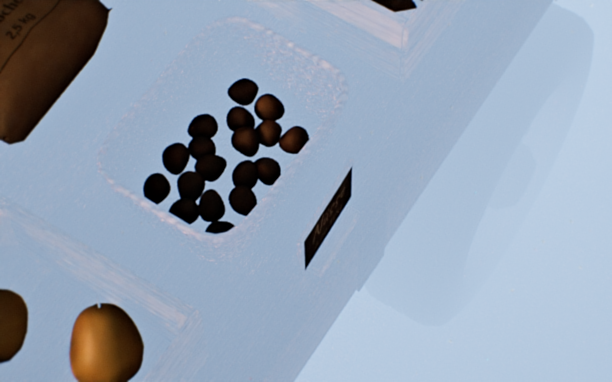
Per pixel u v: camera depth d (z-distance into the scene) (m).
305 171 1.596
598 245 2.738
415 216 2.222
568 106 2.551
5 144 1.660
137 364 1.469
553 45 2.252
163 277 1.576
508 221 2.613
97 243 1.590
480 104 1.797
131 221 1.604
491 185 2.220
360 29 1.670
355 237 1.591
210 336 1.529
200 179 1.592
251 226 1.508
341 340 2.639
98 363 1.445
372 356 2.628
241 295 1.554
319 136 1.542
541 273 2.710
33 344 1.519
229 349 1.521
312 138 1.540
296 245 1.586
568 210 2.780
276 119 1.653
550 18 2.304
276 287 1.559
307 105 1.660
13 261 1.572
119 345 1.450
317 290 1.557
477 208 2.213
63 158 1.649
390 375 2.604
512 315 2.665
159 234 1.594
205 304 1.549
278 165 1.602
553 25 2.286
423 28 1.647
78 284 1.539
